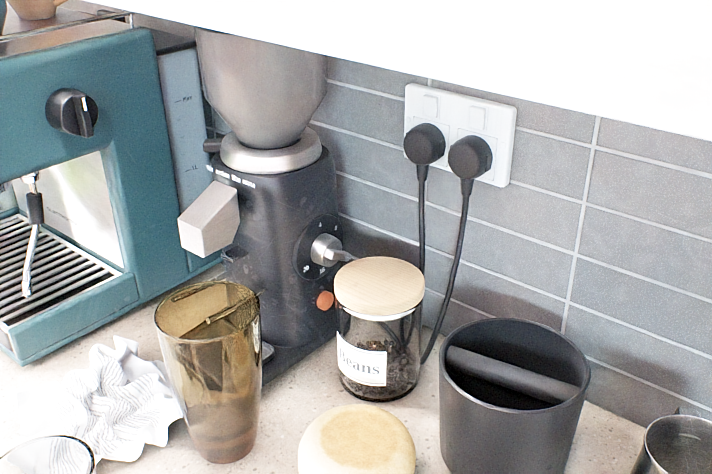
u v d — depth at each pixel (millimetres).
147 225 797
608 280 627
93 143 712
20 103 643
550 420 543
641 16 167
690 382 615
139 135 751
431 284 772
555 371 633
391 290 655
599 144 583
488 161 636
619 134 568
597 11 172
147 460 637
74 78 675
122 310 809
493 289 718
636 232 592
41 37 692
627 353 644
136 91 732
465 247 720
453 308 765
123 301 805
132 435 651
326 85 756
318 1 200
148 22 917
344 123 761
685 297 587
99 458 613
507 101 622
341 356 693
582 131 588
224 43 836
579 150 596
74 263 835
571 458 634
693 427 528
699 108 145
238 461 635
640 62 149
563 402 569
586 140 589
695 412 546
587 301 650
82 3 1000
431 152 660
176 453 643
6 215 937
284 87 800
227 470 626
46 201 876
